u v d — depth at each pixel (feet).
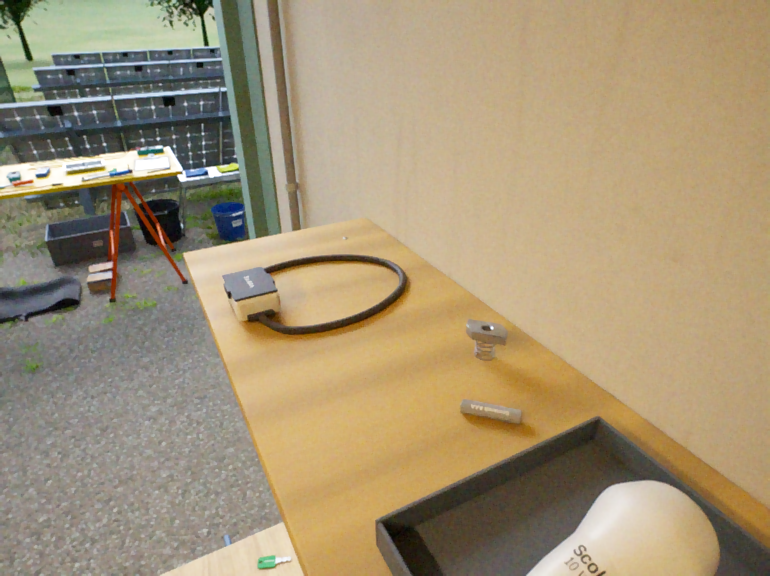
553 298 1.384
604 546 0.755
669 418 1.137
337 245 2.117
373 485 1.036
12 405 8.219
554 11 1.158
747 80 0.841
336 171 2.627
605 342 1.254
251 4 3.252
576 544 0.777
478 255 1.656
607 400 1.250
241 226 14.065
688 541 0.729
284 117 3.040
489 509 0.971
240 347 1.476
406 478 1.051
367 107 2.131
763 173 0.852
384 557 0.890
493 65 1.381
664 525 0.739
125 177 10.250
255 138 4.177
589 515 0.821
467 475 1.055
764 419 0.947
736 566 0.864
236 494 6.616
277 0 2.764
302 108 2.873
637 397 1.204
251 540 3.187
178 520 6.288
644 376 1.172
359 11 1.996
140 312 10.752
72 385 8.644
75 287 11.480
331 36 2.289
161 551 5.927
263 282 1.621
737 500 0.991
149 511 6.410
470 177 1.595
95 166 10.713
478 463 1.082
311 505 0.997
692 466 1.066
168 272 12.419
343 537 0.935
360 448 1.125
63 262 12.925
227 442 7.427
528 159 1.345
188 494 6.629
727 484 1.024
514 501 0.986
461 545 0.906
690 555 0.721
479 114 1.483
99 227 14.148
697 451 1.092
